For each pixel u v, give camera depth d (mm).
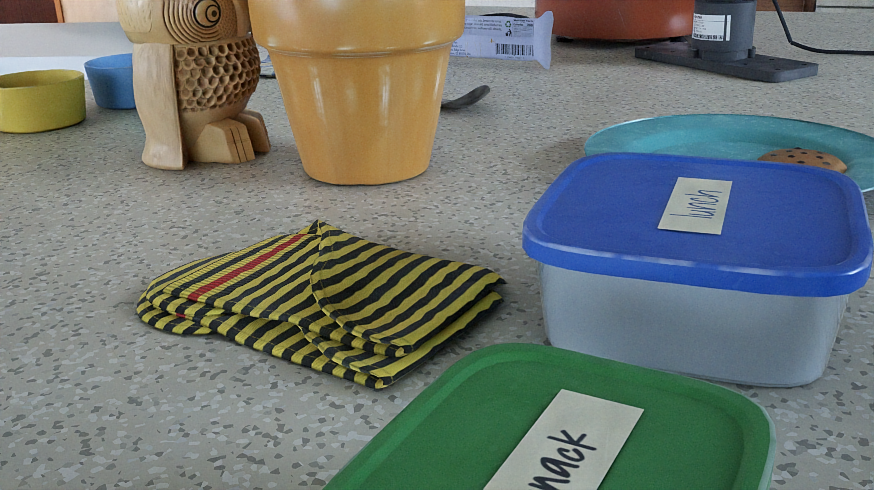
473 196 544
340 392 331
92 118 783
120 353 366
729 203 367
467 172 592
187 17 577
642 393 243
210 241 485
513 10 1429
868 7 2259
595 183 399
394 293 389
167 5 573
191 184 587
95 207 548
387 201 540
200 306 390
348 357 341
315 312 375
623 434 224
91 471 290
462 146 655
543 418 232
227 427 312
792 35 1096
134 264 458
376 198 547
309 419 315
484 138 674
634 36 1020
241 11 602
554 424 229
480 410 238
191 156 639
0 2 6539
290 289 393
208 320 382
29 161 654
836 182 388
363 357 344
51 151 679
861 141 582
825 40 1052
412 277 400
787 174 402
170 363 357
